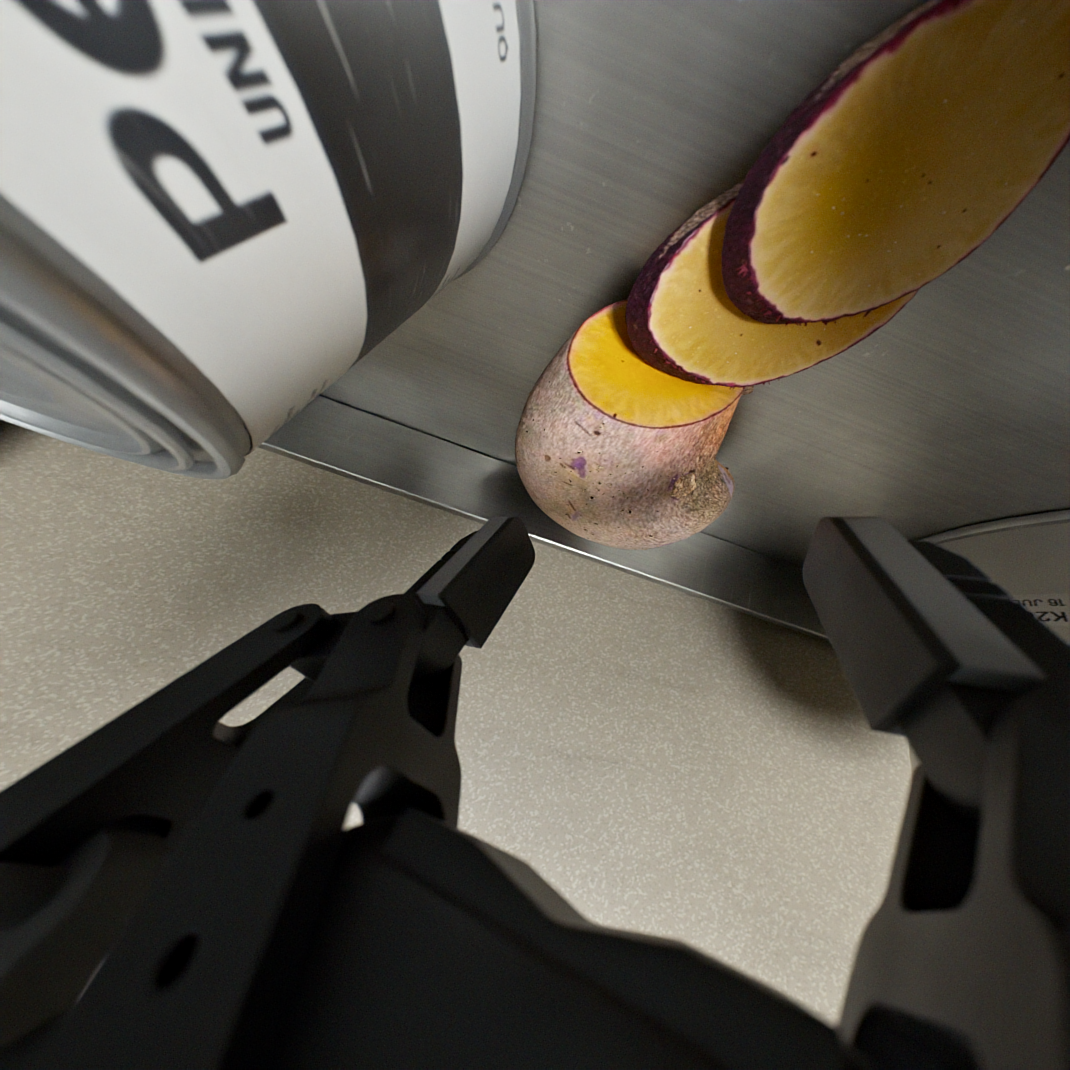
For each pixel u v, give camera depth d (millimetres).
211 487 208
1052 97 53
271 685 174
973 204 63
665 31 62
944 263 71
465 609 66
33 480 189
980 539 153
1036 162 60
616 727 201
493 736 186
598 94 72
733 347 88
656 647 228
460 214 72
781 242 64
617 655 220
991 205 64
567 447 109
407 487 212
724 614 250
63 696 155
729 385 96
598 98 72
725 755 208
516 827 171
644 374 100
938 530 169
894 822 214
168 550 189
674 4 60
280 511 211
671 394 102
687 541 241
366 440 219
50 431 71
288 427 211
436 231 68
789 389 122
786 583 245
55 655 161
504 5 59
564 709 199
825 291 72
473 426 206
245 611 185
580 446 107
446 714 56
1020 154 58
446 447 230
